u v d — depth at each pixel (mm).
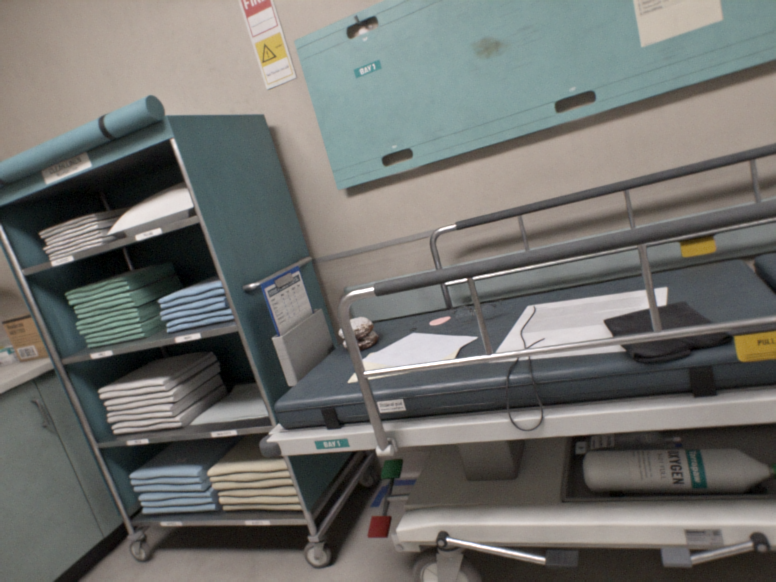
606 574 1575
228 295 1726
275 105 2101
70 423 2361
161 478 2204
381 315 2175
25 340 2459
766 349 964
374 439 1375
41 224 2179
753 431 1522
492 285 1979
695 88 1615
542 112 1740
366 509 2224
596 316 1432
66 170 1804
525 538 1379
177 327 1948
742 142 1613
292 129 2105
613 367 1147
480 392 1268
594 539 1312
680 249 1729
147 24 2194
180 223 1729
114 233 1935
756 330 960
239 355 2456
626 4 1584
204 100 2204
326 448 1438
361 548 1998
